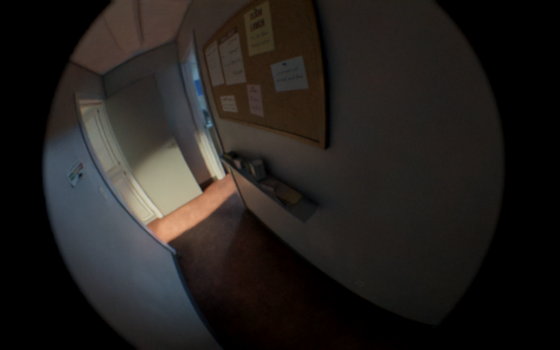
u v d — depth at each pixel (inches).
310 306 32.06
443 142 6.09
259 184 31.15
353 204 18.07
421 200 9.54
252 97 23.16
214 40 22.28
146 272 23.03
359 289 26.88
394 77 7.57
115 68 28.31
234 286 41.26
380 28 5.62
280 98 18.67
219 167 96.18
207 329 22.00
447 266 5.21
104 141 37.81
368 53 8.05
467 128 3.31
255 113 24.90
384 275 17.32
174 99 61.99
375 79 9.04
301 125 18.40
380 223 15.27
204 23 21.77
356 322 21.53
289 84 16.17
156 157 61.57
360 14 5.84
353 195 17.44
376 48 7.21
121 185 51.00
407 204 11.19
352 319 23.21
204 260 50.89
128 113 42.82
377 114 10.64
